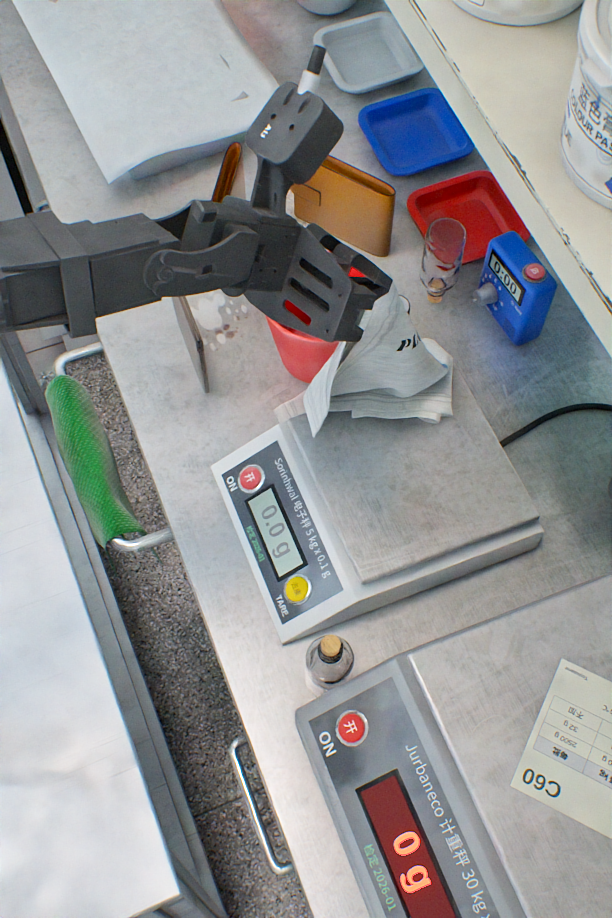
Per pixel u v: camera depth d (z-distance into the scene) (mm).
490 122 634
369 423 916
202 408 992
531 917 686
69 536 1694
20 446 935
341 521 870
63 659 841
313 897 787
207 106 1092
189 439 976
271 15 1253
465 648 771
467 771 729
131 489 1903
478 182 1110
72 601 865
